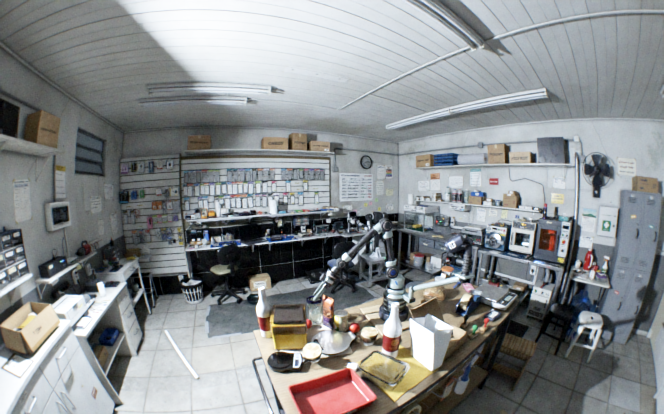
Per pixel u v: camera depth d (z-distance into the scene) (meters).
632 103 0.653
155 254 2.785
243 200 3.462
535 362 1.332
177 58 1.161
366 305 1.397
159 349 1.694
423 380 0.712
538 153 2.133
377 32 1.146
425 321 0.881
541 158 2.105
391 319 0.868
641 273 0.764
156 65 1.151
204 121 2.798
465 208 3.338
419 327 0.788
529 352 1.122
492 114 2.378
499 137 2.813
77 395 0.420
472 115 2.570
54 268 0.757
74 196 1.251
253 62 1.477
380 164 4.712
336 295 3.387
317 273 4.033
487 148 3.038
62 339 0.524
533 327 1.871
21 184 0.483
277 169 3.685
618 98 0.764
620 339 0.831
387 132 4.007
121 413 0.744
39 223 0.709
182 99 1.846
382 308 1.237
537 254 2.069
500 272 2.946
